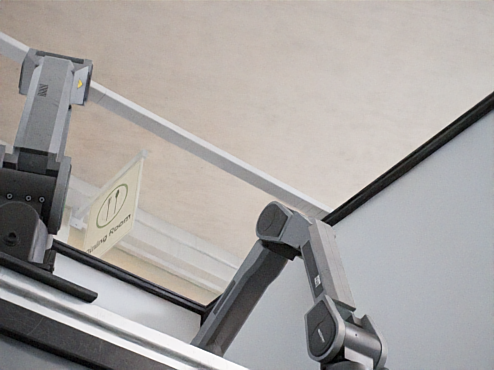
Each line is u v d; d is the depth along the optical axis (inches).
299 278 85.99
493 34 103.79
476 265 68.33
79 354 35.85
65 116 45.34
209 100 112.21
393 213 78.79
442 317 68.91
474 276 68.03
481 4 100.87
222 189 123.79
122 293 91.41
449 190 74.24
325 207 84.98
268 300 88.62
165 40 105.70
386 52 106.08
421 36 104.27
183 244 129.40
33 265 36.77
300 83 109.84
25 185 40.58
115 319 38.31
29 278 36.79
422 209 75.95
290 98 111.61
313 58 107.02
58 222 40.73
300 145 117.36
